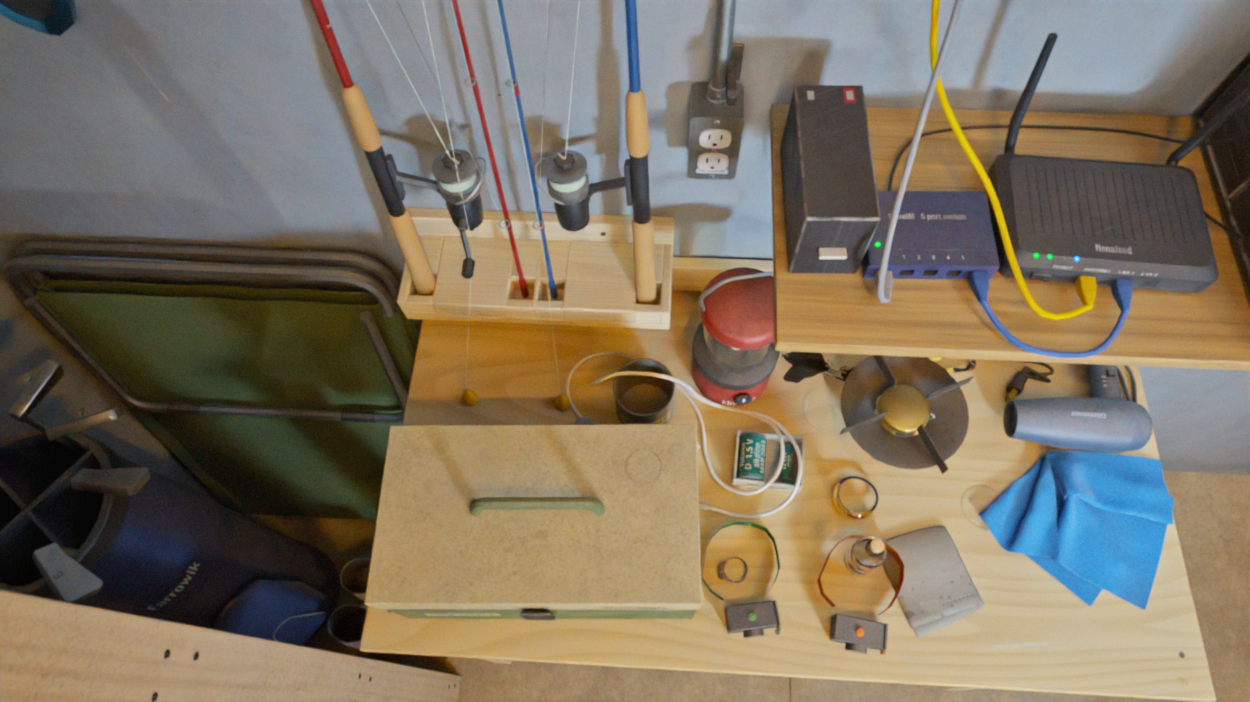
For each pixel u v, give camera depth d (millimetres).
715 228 1072
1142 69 776
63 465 1197
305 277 1137
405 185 1022
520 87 847
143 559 1149
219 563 1334
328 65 834
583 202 900
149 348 1329
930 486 1055
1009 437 1059
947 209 753
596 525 882
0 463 1114
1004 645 968
